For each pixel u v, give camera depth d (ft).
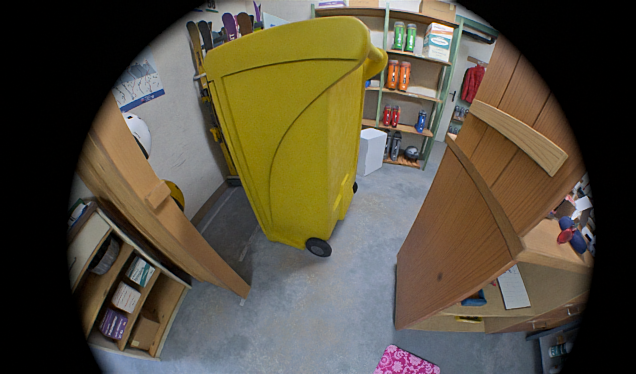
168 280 3.495
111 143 0.684
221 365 2.642
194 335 2.955
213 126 4.668
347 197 4.195
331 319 3.347
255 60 1.267
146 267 2.462
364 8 2.613
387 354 2.817
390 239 4.567
